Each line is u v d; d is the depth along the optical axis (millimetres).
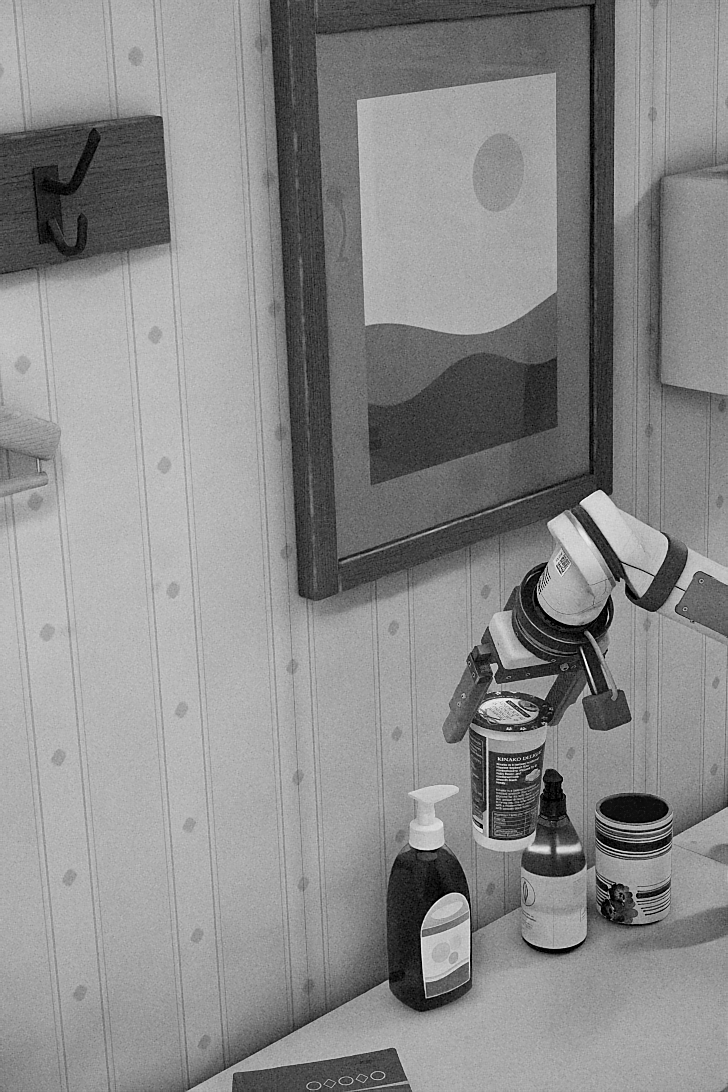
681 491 2161
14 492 1496
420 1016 1884
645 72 1972
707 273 2006
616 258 1999
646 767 2221
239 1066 1815
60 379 1545
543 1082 1774
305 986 1892
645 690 2190
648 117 1989
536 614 1389
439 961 1874
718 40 2044
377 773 1903
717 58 2049
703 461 2178
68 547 1584
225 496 1692
